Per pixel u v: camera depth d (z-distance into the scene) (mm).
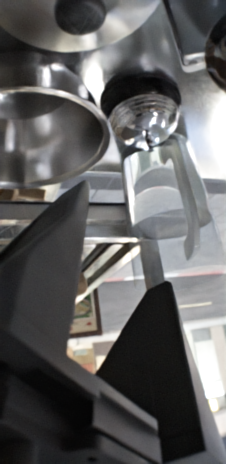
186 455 116
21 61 278
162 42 323
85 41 215
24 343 68
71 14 166
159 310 164
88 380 80
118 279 5006
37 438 68
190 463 119
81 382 77
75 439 74
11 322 68
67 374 75
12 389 69
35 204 594
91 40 215
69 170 382
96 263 691
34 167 394
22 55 292
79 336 2806
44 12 187
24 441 68
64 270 95
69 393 82
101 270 783
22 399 70
